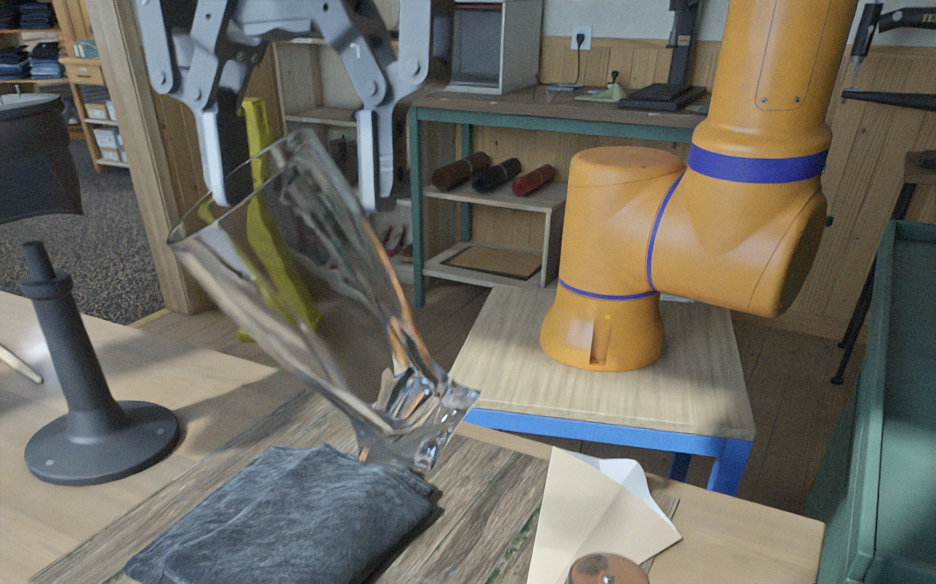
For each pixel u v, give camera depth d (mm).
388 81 261
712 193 819
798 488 2116
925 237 1481
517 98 2617
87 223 4453
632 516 551
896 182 2581
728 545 571
